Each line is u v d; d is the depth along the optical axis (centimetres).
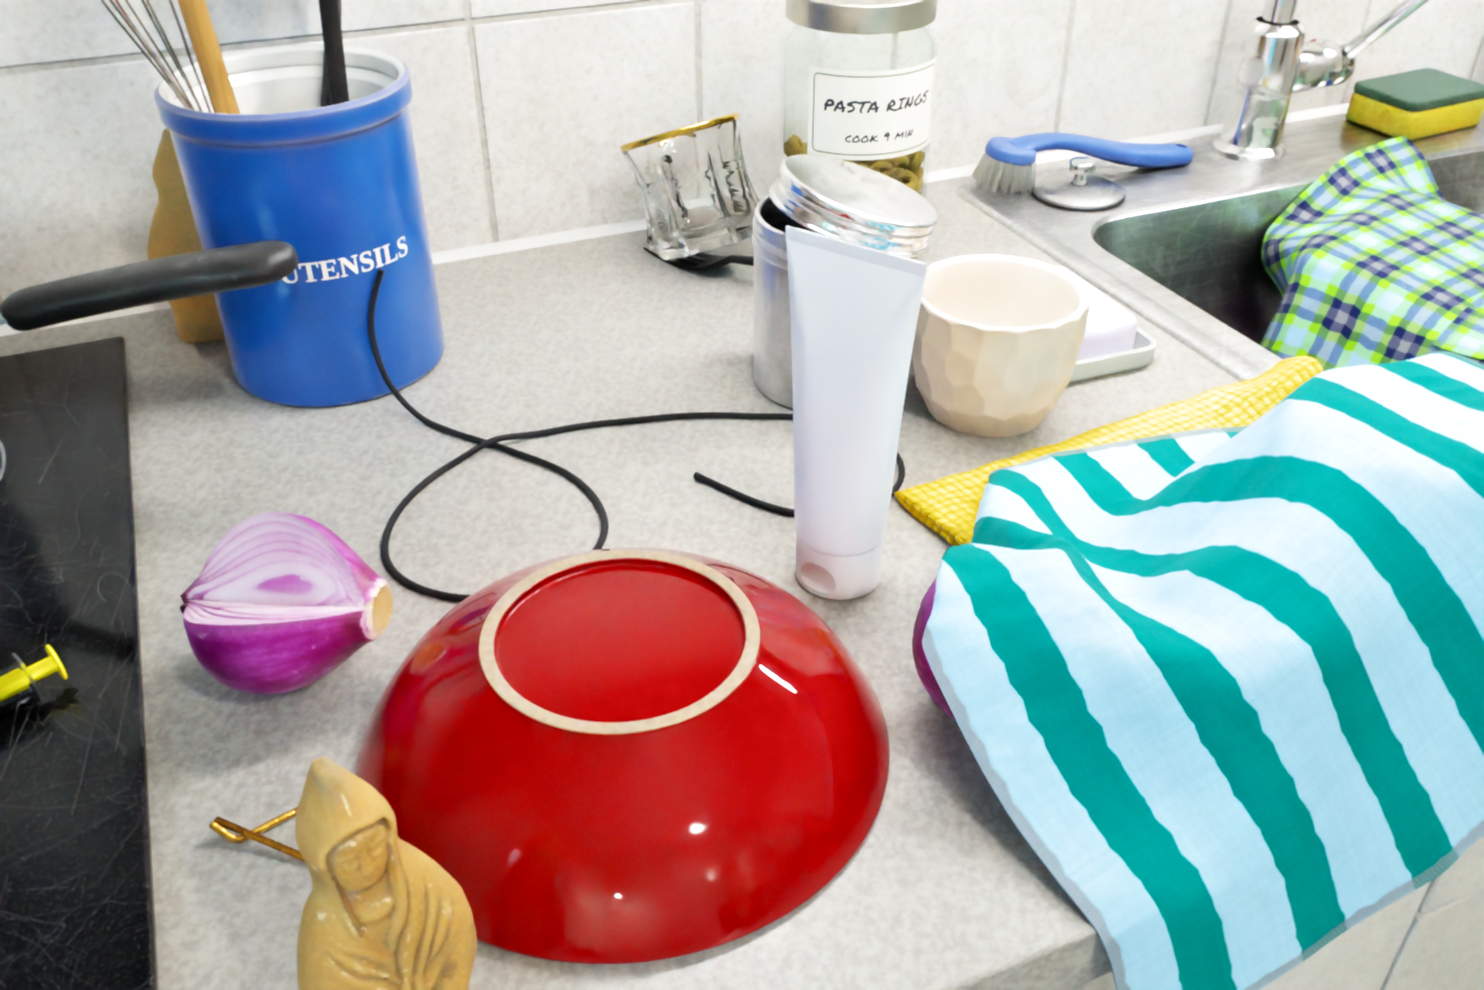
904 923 41.6
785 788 42.1
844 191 63.9
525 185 84.6
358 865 31.2
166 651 52.6
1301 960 45.6
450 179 82.3
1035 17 93.4
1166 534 53.1
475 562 57.6
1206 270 96.7
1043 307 68.2
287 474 63.6
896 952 40.7
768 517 60.4
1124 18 96.5
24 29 68.7
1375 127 104.9
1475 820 46.5
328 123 60.7
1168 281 95.6
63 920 41.0
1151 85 100.9
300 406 68.9
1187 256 95.2
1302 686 43.8
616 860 39.9
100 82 71.5
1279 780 43.8
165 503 61.5
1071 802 43.6
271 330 66.2
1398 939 63.0
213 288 53.8
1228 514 50.8
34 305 54.1
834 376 49.9
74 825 44.2
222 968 40.2
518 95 81.2
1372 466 47.6
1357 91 105.5
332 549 48.7
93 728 48.1
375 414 68.4
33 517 59.5
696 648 45.2
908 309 47.4
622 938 39.9
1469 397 51.4
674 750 41.3
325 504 61.4
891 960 40.4
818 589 55.3
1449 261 88.3
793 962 40.4
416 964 34.0
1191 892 42.5
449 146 81.2
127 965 39.6
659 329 76.5
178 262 54.2
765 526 59.8
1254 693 43.6
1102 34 96.5
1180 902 42.3
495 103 80.9
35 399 68.6
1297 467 49.0
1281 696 43.7
